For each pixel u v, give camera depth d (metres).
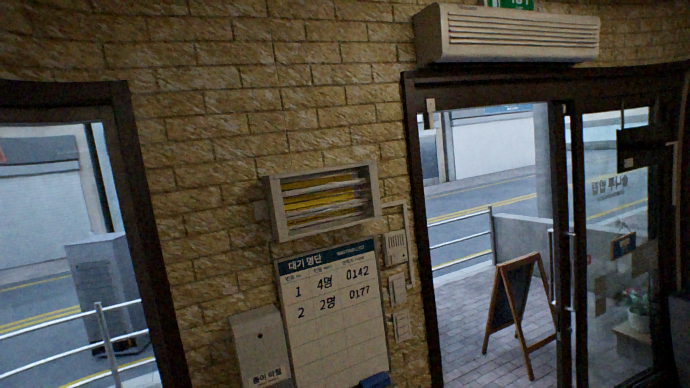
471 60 1.293
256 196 1.104
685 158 2.241
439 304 4.246
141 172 0.946
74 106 0.918
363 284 1.285
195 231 1.036
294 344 1.186
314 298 1.204
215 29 1.016
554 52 1.442
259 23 1.068
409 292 1.394
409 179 1.351
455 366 3.072
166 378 1.069
